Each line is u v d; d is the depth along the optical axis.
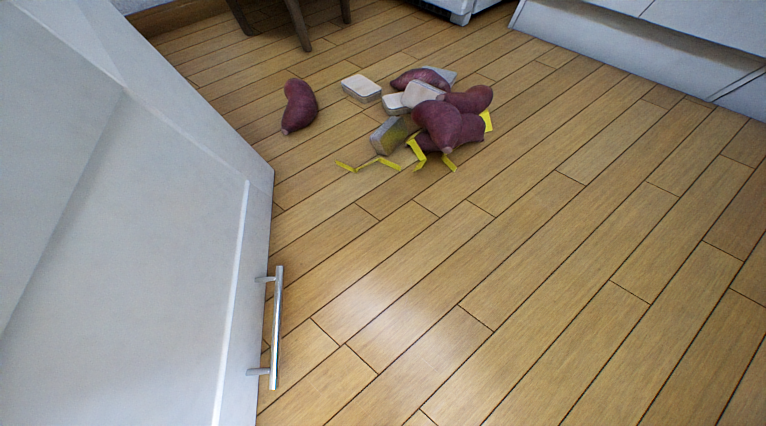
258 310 0.366
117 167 0.193
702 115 0.573
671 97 0.599
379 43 0.699
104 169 0.184
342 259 0.423
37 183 0.141
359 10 0.777
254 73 0.641
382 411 0.331
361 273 0.412
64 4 0.166
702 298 0.394
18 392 0.128
